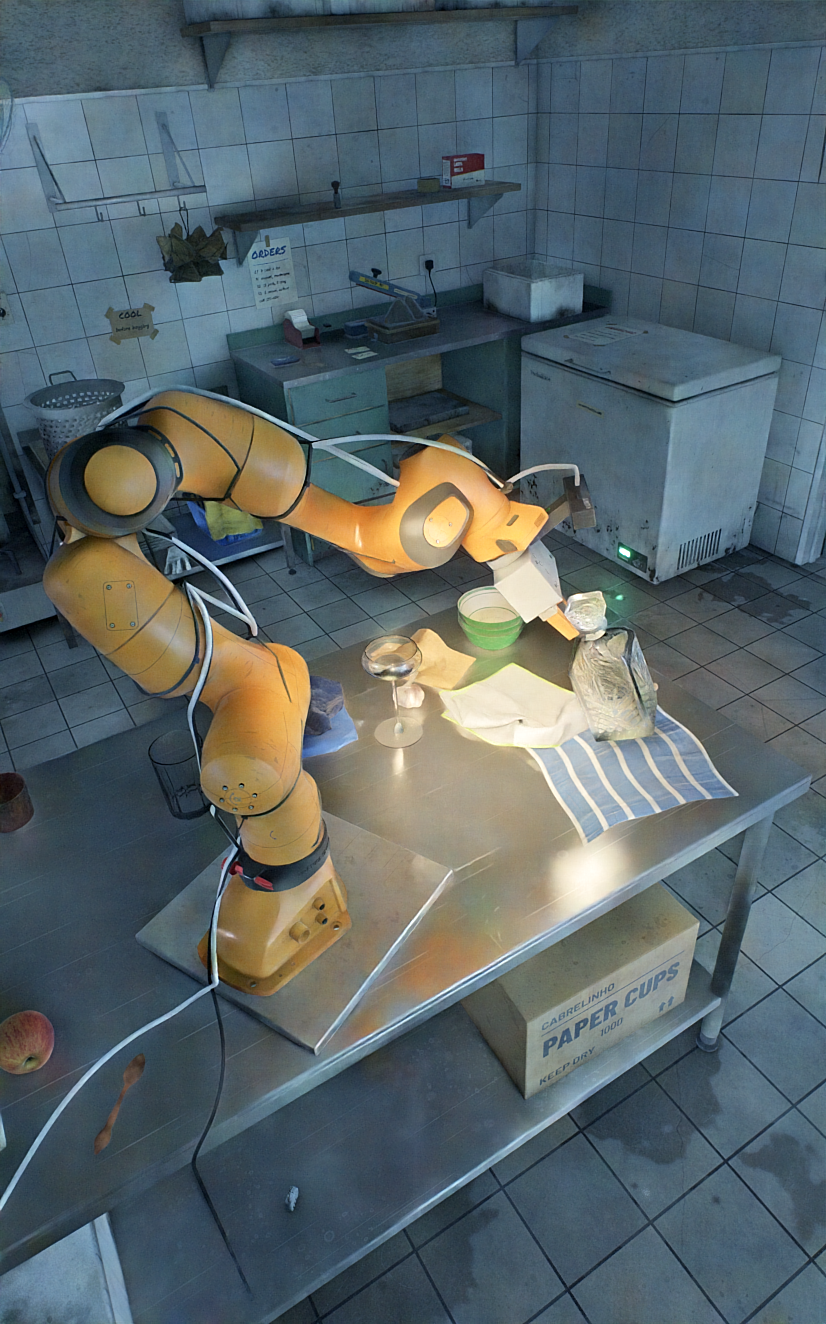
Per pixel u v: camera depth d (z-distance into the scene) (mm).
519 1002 1489
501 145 3940
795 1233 1574
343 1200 1483
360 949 1154
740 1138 1715
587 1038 1602
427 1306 1515
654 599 3407
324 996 1099
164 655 921
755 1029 1902
